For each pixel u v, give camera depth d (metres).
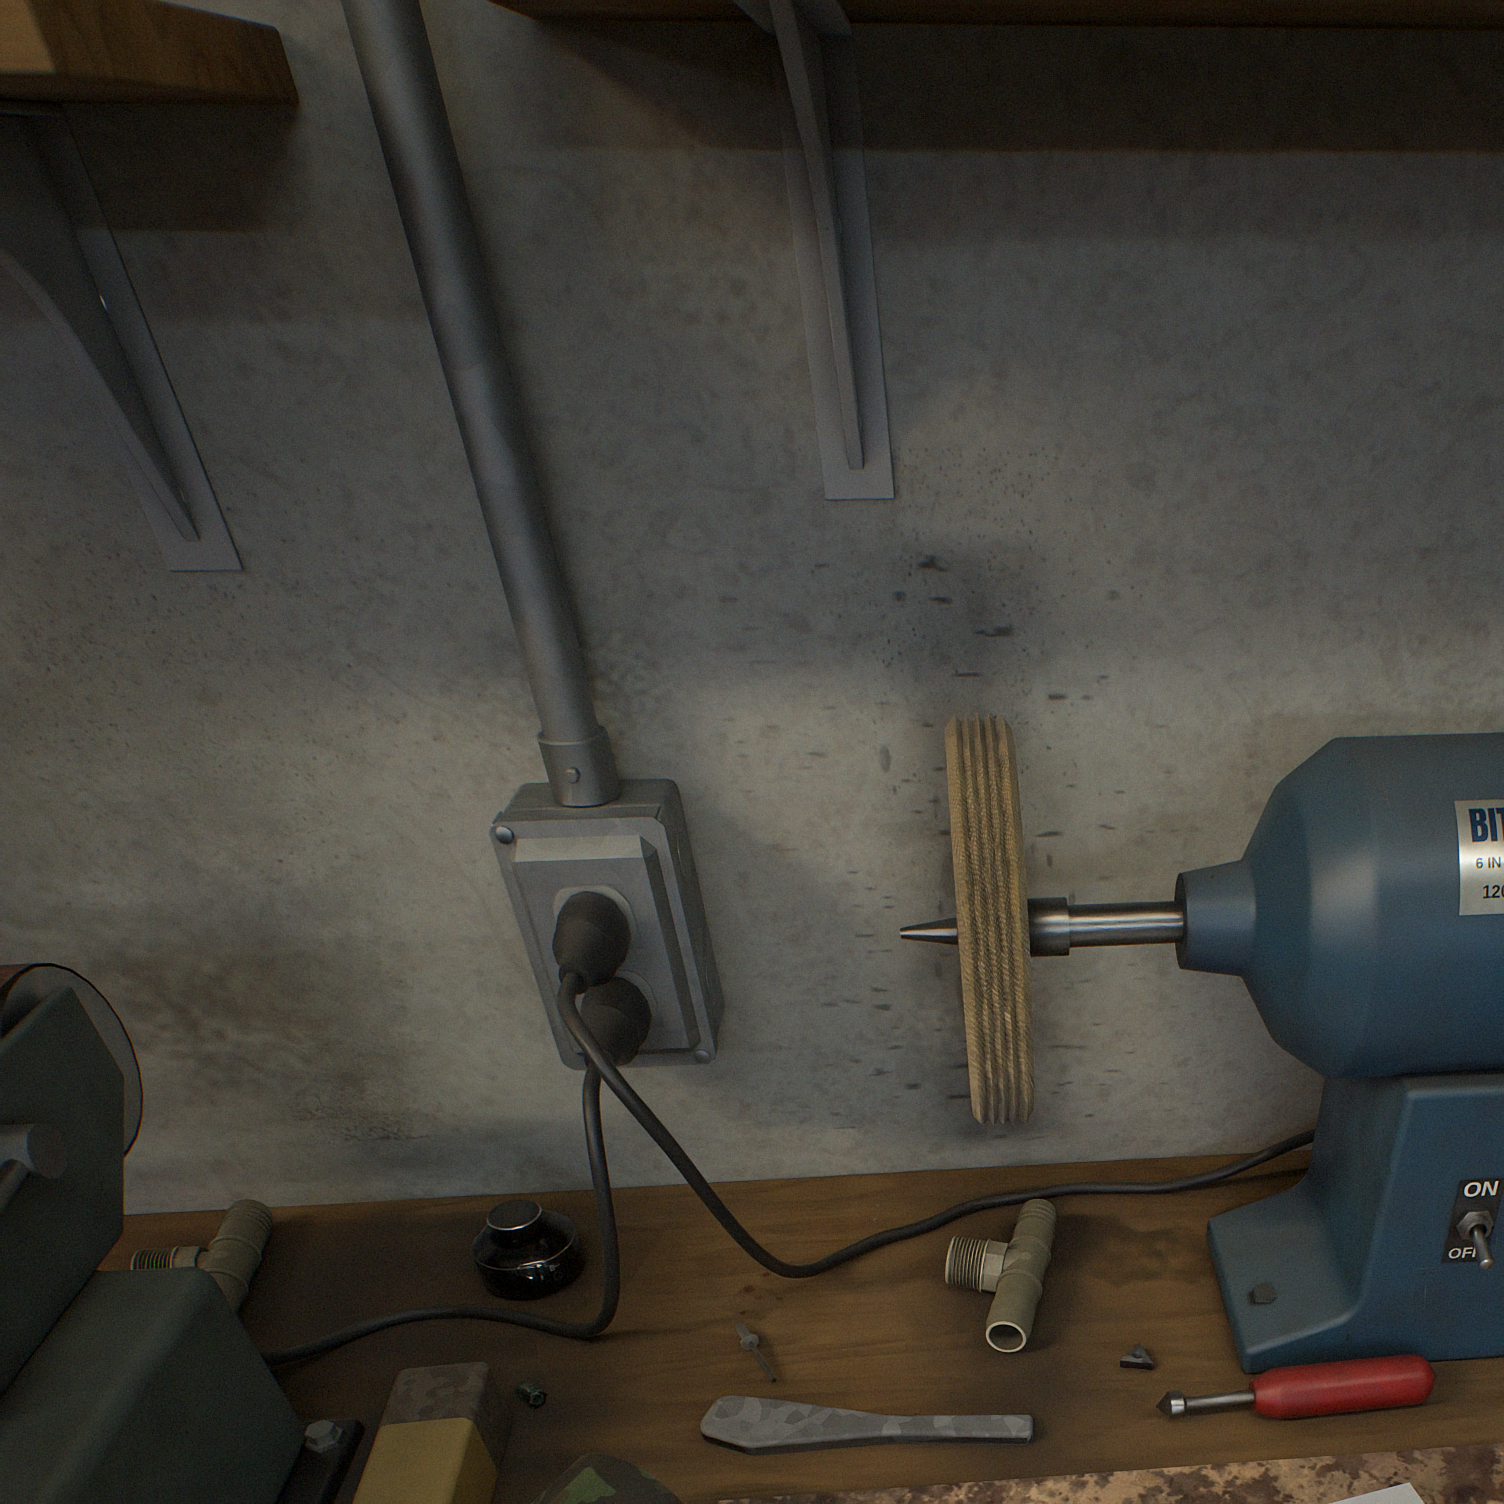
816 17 0.379
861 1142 0.724
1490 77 0.454
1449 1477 0.563
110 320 0.459
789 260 0.469
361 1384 0.606
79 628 0.523
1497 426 0.525
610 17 0.414
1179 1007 0.687
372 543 0.514
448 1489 0.509
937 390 0.499
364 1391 0.602
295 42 0.420
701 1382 0.607
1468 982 0.472
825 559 0.533
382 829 0.587
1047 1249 0.655
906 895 0.632
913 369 0.493
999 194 0.462
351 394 0.482
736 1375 0.612
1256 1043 0.707
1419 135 0.463
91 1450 0.431
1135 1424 0.589
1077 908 0.502
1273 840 0.483
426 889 0.607
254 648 0.534
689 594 0.536
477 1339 0.629
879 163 0.454
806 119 0.388
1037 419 0.508
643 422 0.496
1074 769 0.599
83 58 0.318
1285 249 0.480
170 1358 0.473
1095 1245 0.685
